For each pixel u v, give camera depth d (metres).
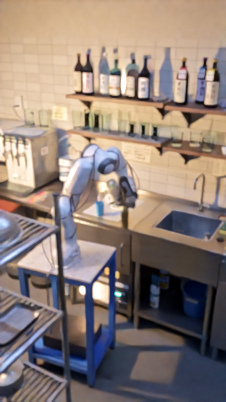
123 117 2.977
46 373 1.822
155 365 2.609
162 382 2.482
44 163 3.223
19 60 3.280
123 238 2.632
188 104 2.553
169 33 2.577
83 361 2.445
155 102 2.620
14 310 1.599
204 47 2.498
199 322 2.733
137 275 2.712
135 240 2.586
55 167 3.367
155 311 2.839
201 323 2.723
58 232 1.467
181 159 2.860
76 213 2.795
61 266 1.531
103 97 2.812
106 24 2.776
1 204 3.757
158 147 2.842
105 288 2.957
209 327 2.687
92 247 2.429
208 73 2.346
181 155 2.718
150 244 2.536
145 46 2.690
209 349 2.742
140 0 2.595
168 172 2.952
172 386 2.455
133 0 2.618
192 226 2.837
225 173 2.728
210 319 2.762
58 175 3.430
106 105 3.014
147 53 2.701
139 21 2.649
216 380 2.498
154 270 3.157
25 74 3.301
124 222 2.666
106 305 3.005
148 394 2.400
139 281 2.738
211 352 2.716
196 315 2.756
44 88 3.254
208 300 2.486
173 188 2.980
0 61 3.387
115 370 2.569
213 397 2.382
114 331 2.678
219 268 2.352
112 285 2.504
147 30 2.643
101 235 2.722
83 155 2.106
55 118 3.307
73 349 2.467
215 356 2.624
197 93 2.523
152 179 3.045
